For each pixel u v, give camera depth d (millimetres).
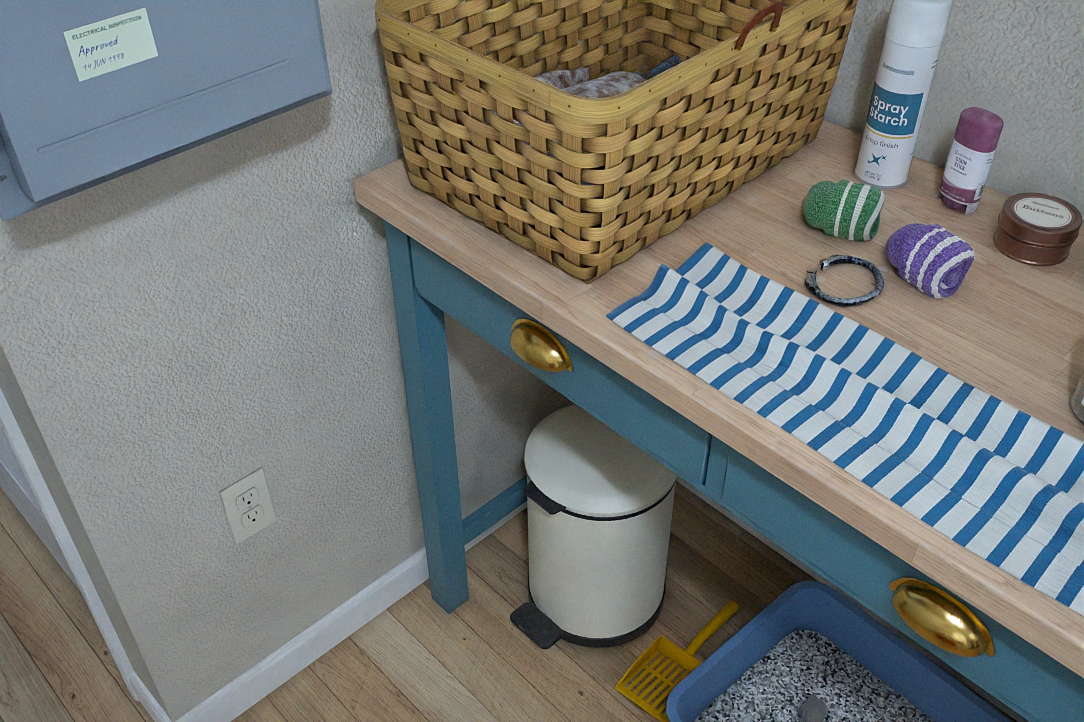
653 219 1171
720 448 1073
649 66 1542
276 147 1254
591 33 1444
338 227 1384
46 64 888
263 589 1634
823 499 943
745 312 1108
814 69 1259
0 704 1745
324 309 1437
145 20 929
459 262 1221
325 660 1805
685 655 1777
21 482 1790
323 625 1779
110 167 973
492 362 1771
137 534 1395
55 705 1743
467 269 1215
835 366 1011
